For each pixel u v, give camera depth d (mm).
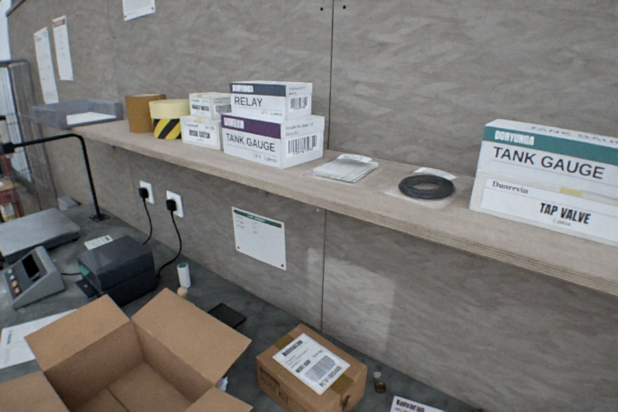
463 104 546
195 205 1129
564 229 369
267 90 576
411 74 581
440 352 723
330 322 906
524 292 576
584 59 424
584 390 551
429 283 688
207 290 1091
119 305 980
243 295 1072
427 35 544
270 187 521
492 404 680
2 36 3709
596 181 335
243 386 759
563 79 449
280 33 716
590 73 425
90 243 1343
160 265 1217
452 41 524
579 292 518
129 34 1070
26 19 1733
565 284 529
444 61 542
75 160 1756
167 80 1013
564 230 369
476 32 499
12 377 706
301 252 889
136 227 1490
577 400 563
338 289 849
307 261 886
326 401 623
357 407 715
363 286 797
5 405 468
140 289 1031
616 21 381
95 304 752
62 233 1293
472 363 682
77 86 1461
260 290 1055
